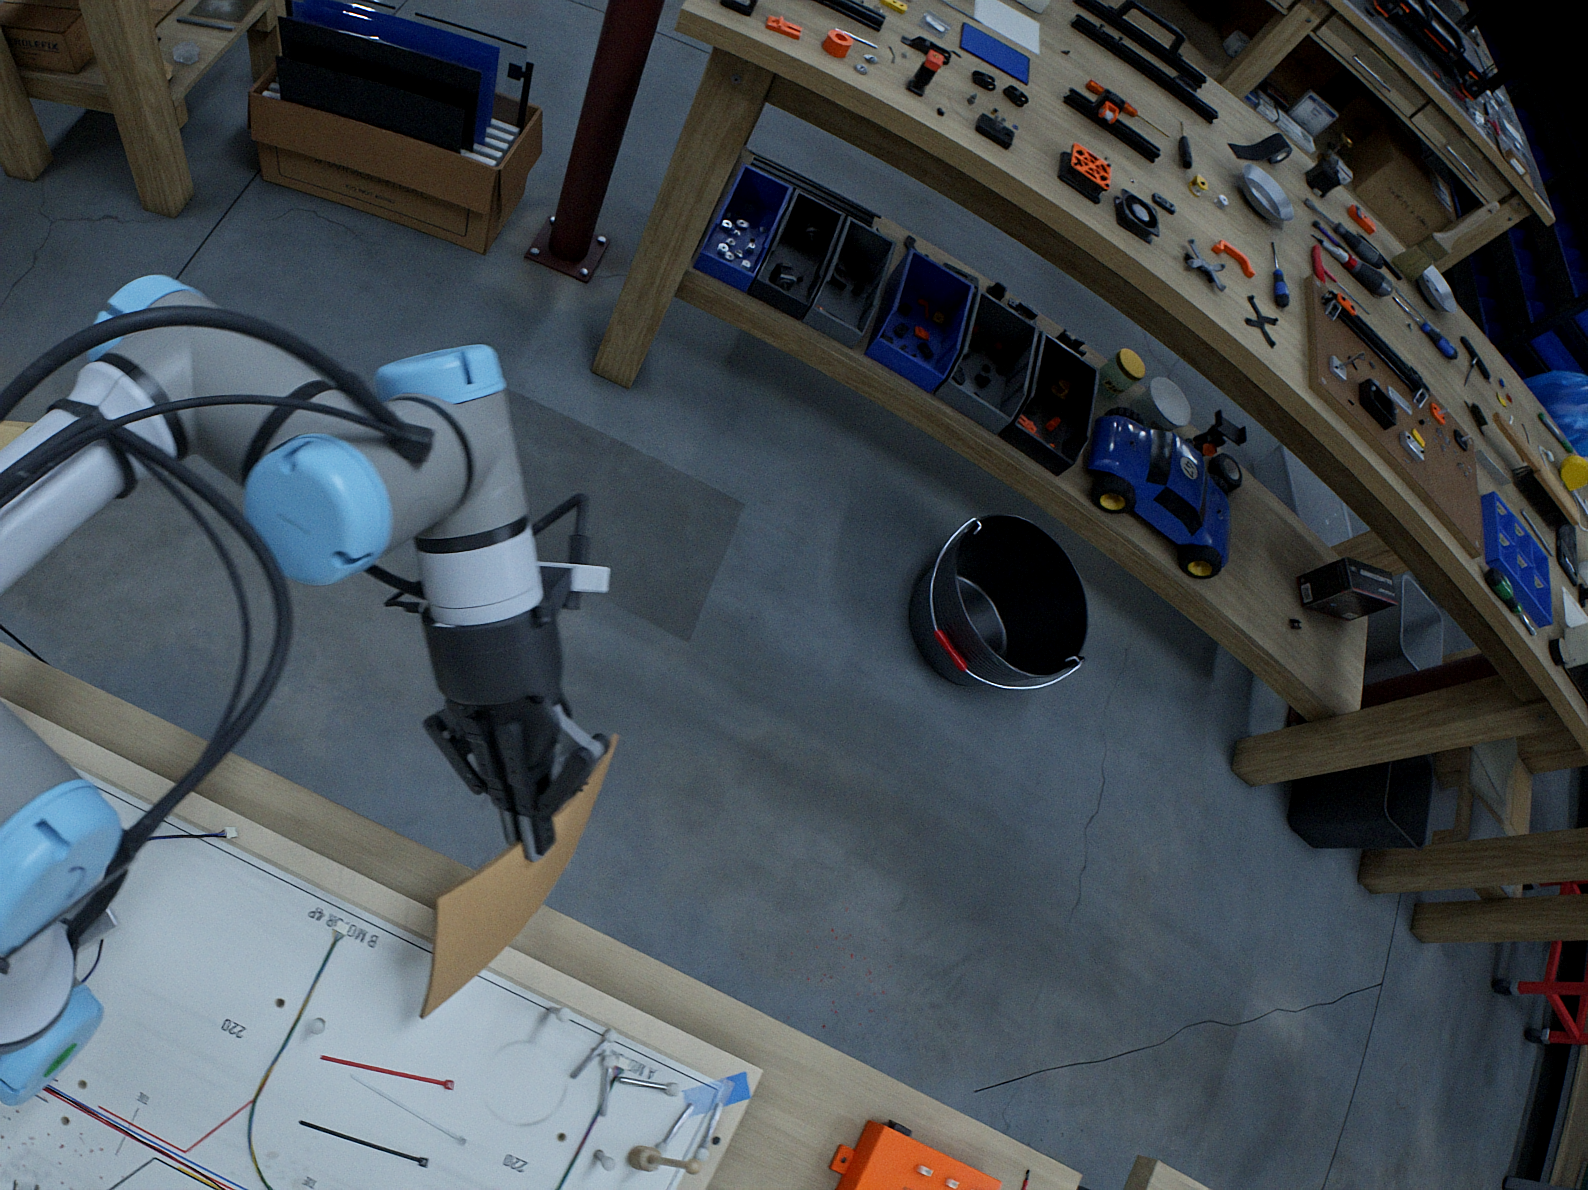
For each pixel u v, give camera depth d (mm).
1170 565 1334
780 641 1621
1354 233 789
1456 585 815
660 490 1645
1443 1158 1522
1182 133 791
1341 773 1445
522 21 1760
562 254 1663
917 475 1654
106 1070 693
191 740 732
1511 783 1306
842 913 1580
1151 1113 1545
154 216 1700
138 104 1363
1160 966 1571
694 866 1587
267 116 1489
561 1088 692
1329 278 776
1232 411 1688
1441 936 1488
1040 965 1572
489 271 1686
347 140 1486
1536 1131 1520
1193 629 1633
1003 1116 1548
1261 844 1593
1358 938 1574
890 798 1598
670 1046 695
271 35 1574
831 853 1589
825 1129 707
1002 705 1614
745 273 1320
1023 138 778
